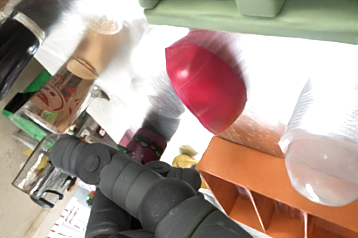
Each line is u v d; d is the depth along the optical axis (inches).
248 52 12.17
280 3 7.81
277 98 13.73
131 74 19.04
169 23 10.21
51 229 163.63
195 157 26.35
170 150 28.23
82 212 186.24
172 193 4.38
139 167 4.84
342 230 23.04
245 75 13.49
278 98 13.69
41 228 158.00
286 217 26.18
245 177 18.40
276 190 17.47
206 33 12.47
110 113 27.88
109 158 5.01
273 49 11.37
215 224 3.98
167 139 26.04
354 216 15.64
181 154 27.59
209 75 13.12
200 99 13.28
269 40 11.10
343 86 11.16
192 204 4.25
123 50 17.02
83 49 19.46
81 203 183.62
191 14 9.45
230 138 19.67
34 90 113.21
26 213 154.12
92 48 18.71
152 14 10.30
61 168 5.54
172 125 22.78
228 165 19.11
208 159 19.72
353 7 7.32
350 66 10.26
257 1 7.78
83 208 186.10
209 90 13.22
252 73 13.14
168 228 4.07
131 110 24.46
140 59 16.92
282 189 17.40
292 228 25.61
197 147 24.05
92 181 5.01
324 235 24.64
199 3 9.53
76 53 20.52
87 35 17.64
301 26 7.75
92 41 17.95
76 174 5.39
